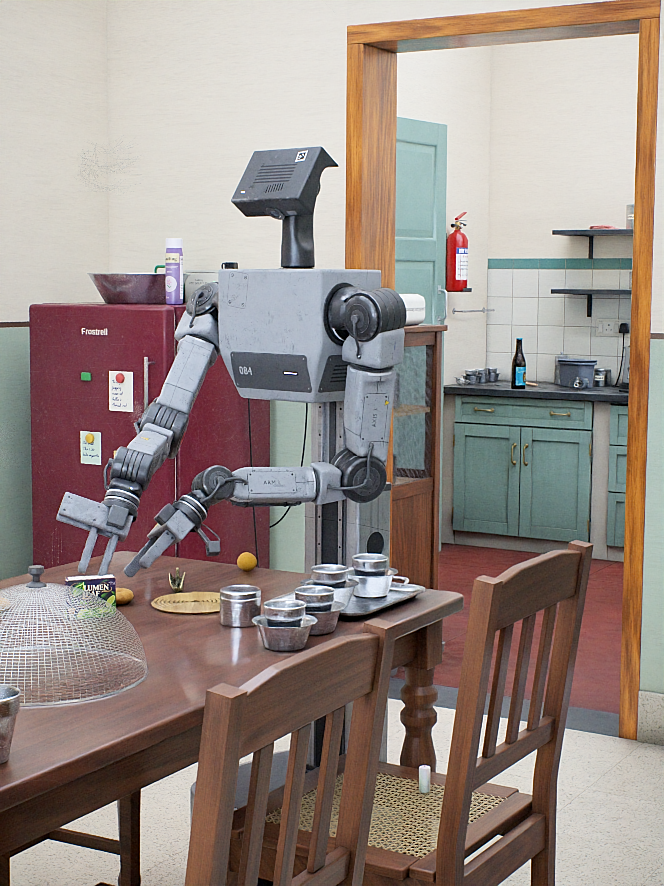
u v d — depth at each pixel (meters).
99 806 1.990
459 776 2.205
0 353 4.788
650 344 4.253
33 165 4.868
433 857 2.298
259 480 2.879
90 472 4.538
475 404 7.487
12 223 4.799
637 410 4.288
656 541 4.298
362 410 2.915
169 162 5.061
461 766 2.201
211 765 1.573
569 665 2.493
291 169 2.958
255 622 2.399
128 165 5.151
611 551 7.202
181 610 2.643
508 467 7.423
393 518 5.103
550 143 7.748
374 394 2.914
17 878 3.349
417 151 6.965
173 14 4.996
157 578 2.958
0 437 4.813
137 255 5.168
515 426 7.386
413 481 5.219
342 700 1.807
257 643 2.436
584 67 7.616
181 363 3.072
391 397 2.934
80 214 5.086
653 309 4.240
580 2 4.266
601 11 4.233
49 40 4.897
